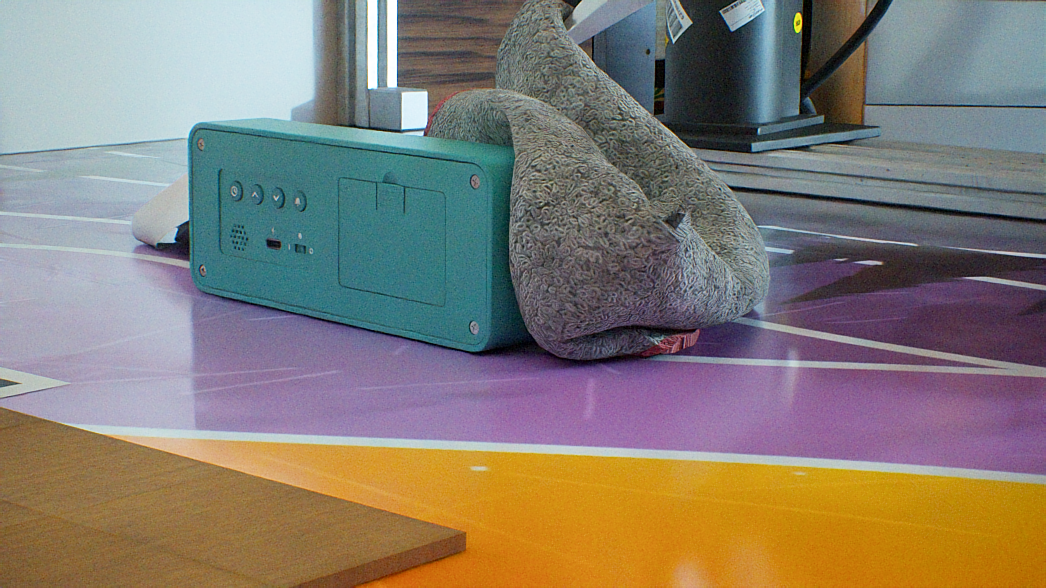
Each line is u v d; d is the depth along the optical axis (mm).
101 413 560
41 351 641
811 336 679
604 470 507
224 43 1307
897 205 1012
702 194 690
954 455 525
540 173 617
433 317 655
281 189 705
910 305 738
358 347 653
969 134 2438
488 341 637
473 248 637
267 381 602
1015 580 424
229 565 413
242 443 529
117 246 854
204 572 409
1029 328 697
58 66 1213
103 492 466
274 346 653
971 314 722
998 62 2423
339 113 1386
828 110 2804
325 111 1381
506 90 696
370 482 493
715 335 679
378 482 493
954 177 985
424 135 710
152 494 464
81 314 703
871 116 2439
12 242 861
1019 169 1010
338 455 518
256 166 713
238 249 727
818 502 480
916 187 1004
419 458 516
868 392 597
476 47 1845
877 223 947
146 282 768
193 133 737
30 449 503
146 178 1086
